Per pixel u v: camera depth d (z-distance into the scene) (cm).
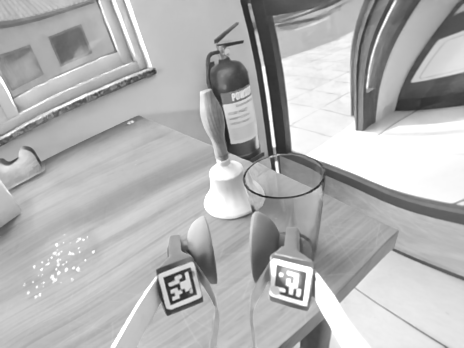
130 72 90.7
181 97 99.0
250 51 105.2
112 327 26.2
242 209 33.8
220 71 87.9
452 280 87.1
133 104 91.6
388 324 79.2
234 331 22.4
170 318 25.3
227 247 30.5
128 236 37.5
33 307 31.2
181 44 91.1
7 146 77.3
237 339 21.7
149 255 33.2
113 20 84.2
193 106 102.8
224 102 92.8
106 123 89.7
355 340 7.0
